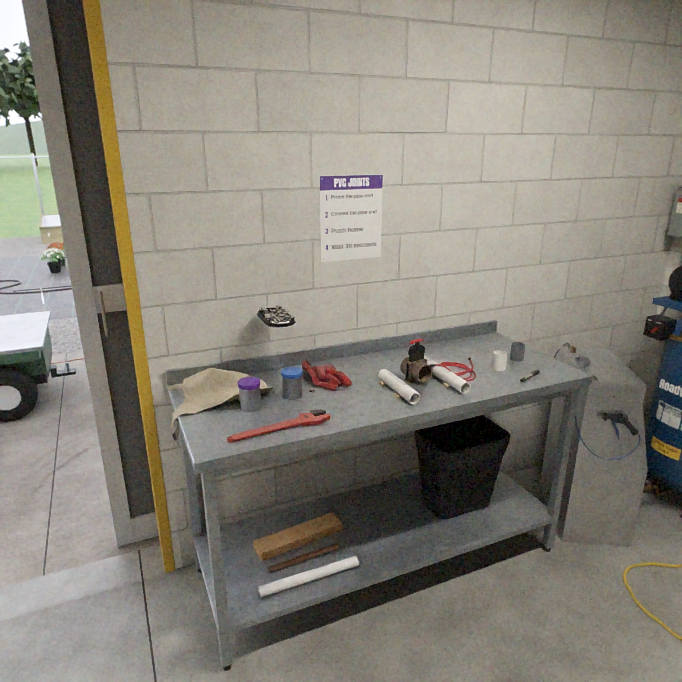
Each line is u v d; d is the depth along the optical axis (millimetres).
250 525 2389
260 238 2091
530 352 2436
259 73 1903
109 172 1810
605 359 2534
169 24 1749
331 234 2203
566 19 2327
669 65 2636
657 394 2709
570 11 2323
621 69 2528
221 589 1815
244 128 1941
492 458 2372
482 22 2178
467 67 2213
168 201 1916
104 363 2241
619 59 2505
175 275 2006
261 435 1743
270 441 1707
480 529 2359
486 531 2346
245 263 2099
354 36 1994
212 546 1746
